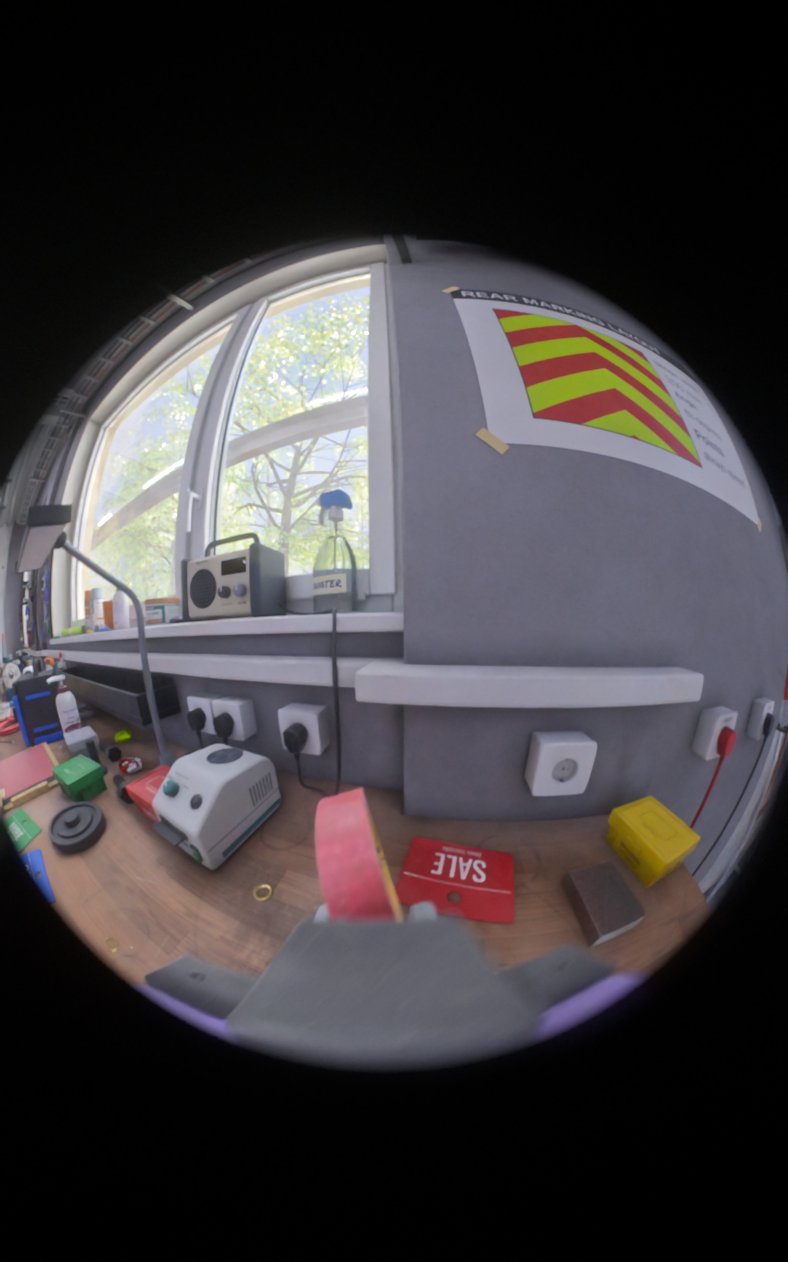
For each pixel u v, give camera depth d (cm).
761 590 15.5
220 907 18.5
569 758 26.6
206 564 47.9
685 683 20.5
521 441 25.7
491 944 15.6
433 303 21.8
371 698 29.8
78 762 29.7
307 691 44.9
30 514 8.7
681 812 26.1
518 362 22.5
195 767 29.6
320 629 39.2
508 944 15.1
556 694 25.0
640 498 22.9
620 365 16.5
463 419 26.9
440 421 27.6
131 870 18.2
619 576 25.8
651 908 11.1
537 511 27.2
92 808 24.1
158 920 13.2
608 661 27.8
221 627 43.8
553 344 19.6
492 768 33.5
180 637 51.0
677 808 26.4
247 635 46.1
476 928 17.9
